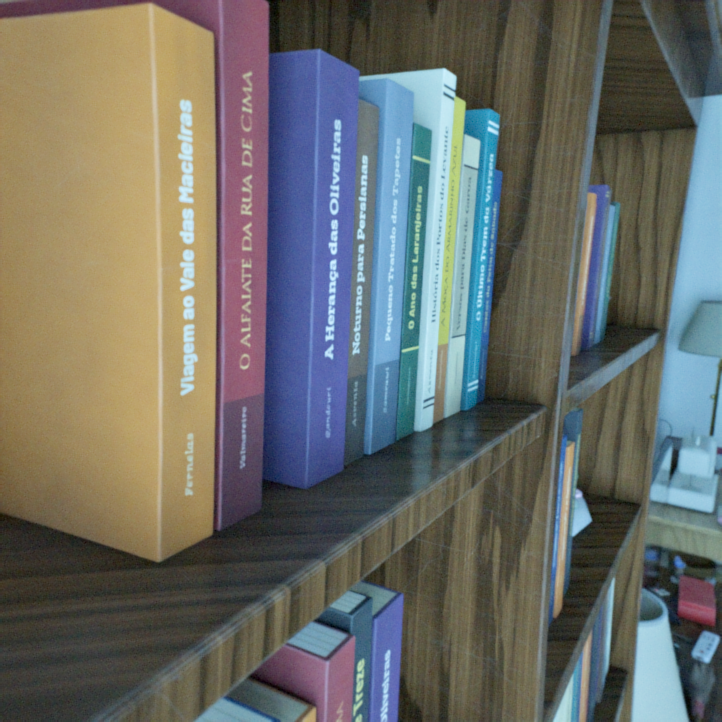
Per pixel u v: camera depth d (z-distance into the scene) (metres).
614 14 0.597
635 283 1.140
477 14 0.508
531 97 0.495
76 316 0.241
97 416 0.242
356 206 0.326
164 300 0.223
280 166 0.295
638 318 1.144
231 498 0.266
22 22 0.234
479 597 0.563
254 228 0.259
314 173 0.287
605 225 0.850
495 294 0.525
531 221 0.505
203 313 0.239
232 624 0.202
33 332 0.253
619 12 0.592
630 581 1.204
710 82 1.019
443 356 0.441
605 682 1.191
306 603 0.236
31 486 0.264
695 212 4.176
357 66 0.559
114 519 0.244
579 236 0.499
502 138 0.508
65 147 0.233
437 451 0.380
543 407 0.508
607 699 1.148
